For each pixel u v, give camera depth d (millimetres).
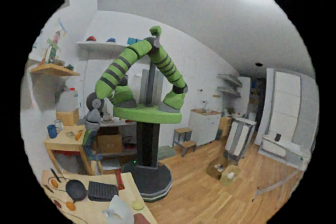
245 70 2881
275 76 1352
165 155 1638
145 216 209
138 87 1281
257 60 1741
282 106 1248
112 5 690
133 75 1375
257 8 332
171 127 1987
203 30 1407
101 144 958
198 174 1292
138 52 352
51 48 151
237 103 3488
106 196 231
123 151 1157
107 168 1093
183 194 908
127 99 676
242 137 1322
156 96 921
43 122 255
